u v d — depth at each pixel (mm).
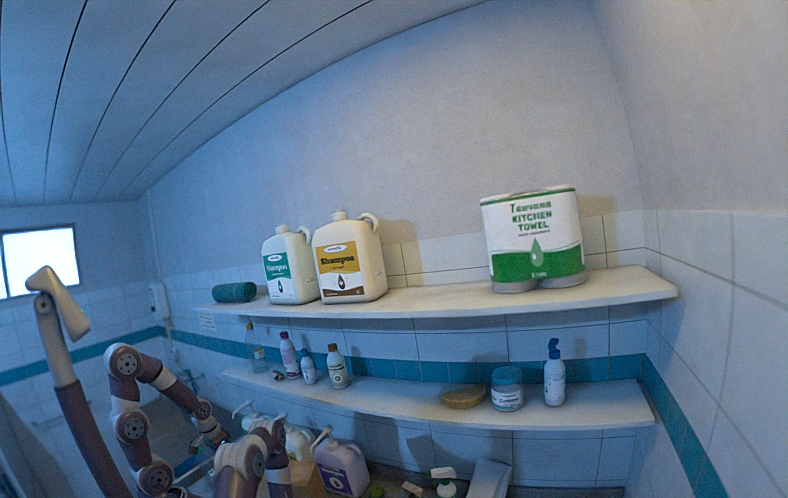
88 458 298
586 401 647
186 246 1615
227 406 1645
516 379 700
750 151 211
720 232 295
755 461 169
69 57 463
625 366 678
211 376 1678
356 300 823
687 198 397
